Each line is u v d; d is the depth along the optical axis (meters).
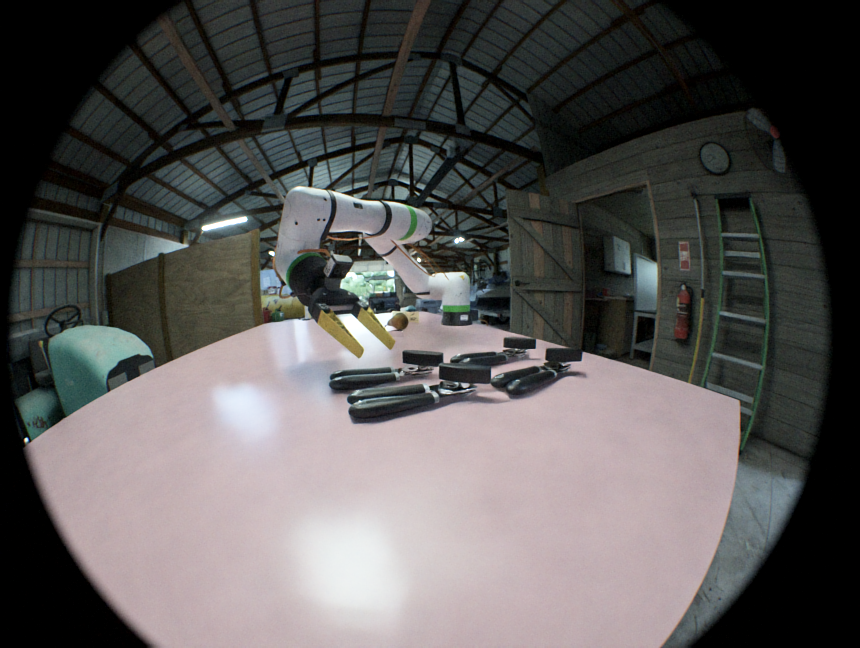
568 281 2.226
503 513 0.131
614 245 2.619
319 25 0.773
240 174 2.900
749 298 0.443
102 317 1.064
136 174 0.872
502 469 0.180
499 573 0.082
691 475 0.085
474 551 0.102
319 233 0.458
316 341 0.793
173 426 0.189
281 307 3.809
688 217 0.867
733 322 0.557
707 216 0.676
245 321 2.030
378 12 0.799
